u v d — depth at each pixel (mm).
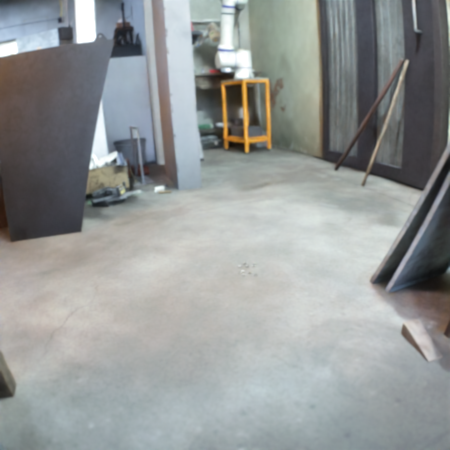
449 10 1507
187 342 845
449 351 718
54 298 1059
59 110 1549
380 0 1938
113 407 648
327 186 2161
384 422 568
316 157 3142
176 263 1265
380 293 990
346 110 2594
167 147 2461
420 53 1743
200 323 918
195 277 1159
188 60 2012
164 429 598
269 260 1247
